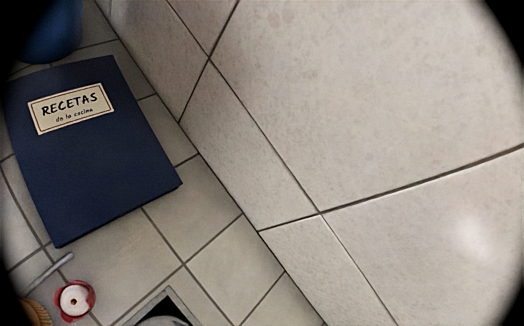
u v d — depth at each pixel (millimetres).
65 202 235
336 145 204
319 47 171
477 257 168
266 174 284
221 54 234
